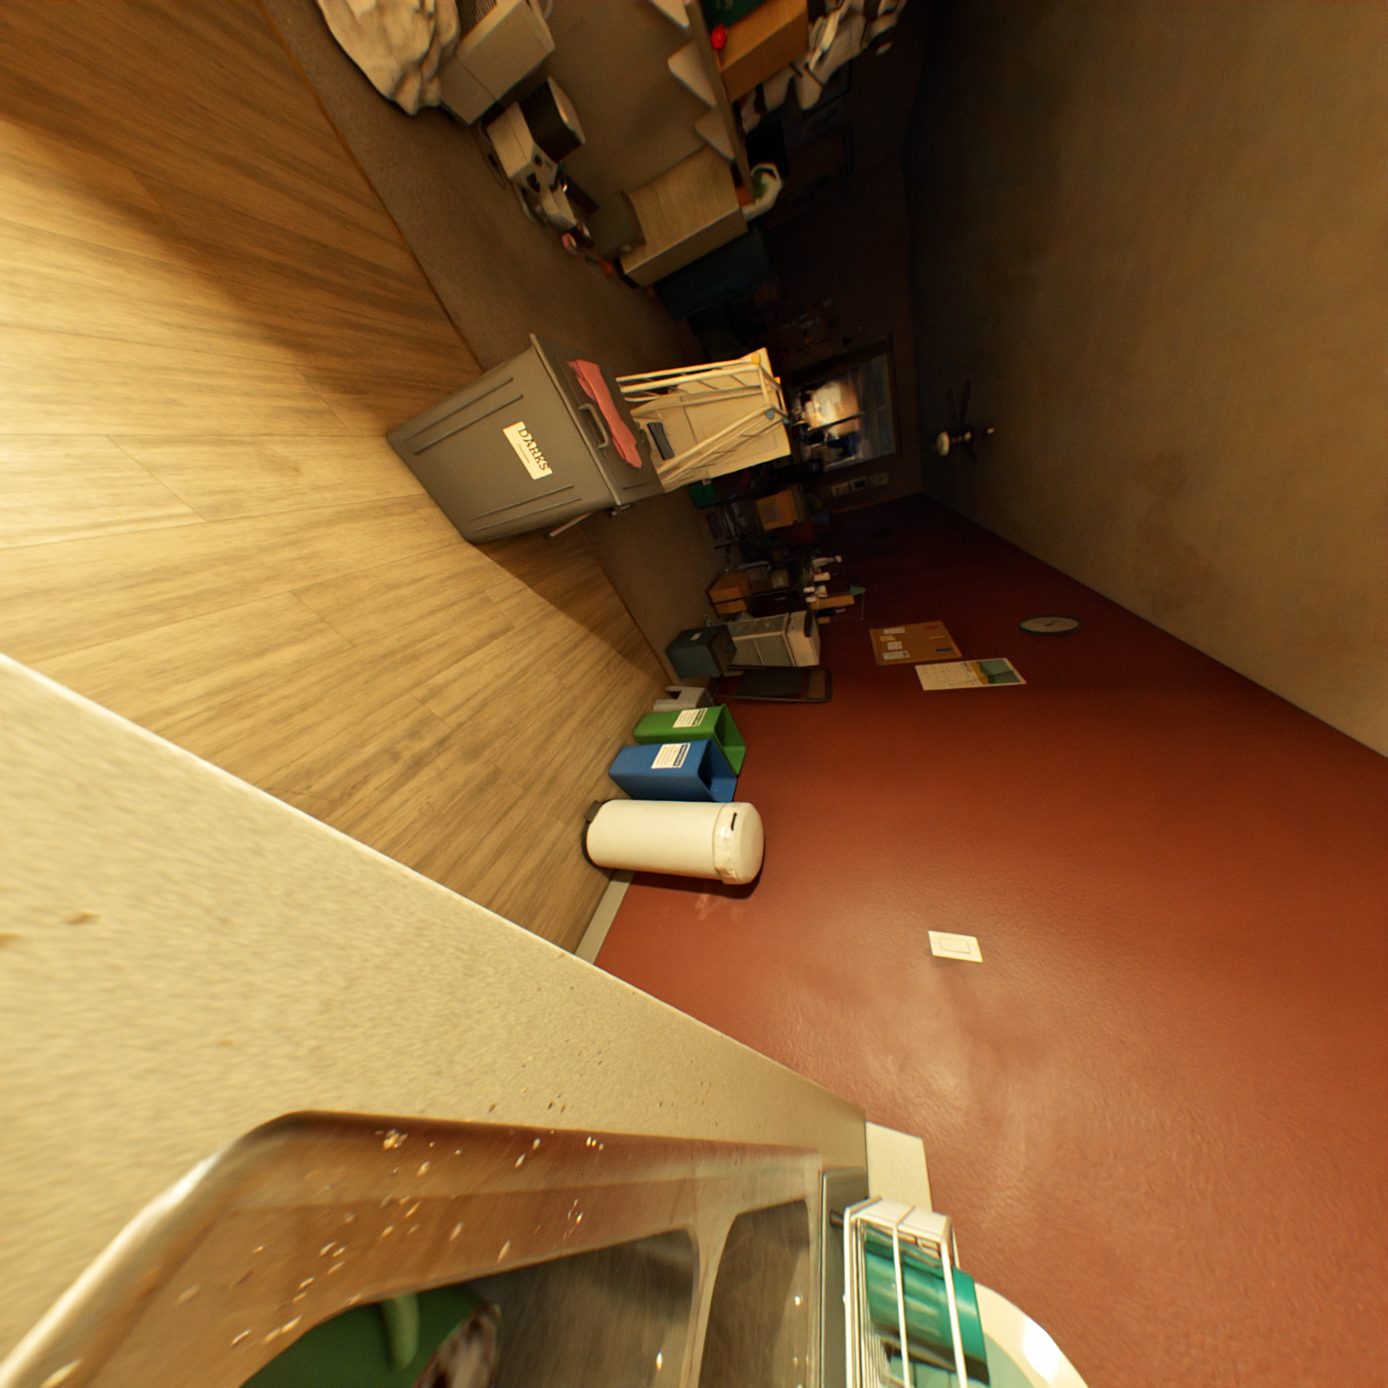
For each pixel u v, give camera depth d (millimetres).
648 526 2426
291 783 797
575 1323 244
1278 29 1168
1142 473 1998
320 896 119
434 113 1427
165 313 747
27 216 629
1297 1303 596
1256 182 1292
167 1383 83
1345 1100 732
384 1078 126
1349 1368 551
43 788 83
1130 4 1609
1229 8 1278
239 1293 93
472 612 1231
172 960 94
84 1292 78
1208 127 1404
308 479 906
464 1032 149
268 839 112
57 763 85
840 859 1420
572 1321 244
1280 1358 568
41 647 580
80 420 642
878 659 2534
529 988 176
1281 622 1463
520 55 1338
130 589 659
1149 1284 636
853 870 1372
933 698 2068
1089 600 2496
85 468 639
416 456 1088
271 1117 104
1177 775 1356
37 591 584
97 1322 77
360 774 903
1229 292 1434
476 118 1491
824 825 1565
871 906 1253
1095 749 1534
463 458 1058
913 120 4314
